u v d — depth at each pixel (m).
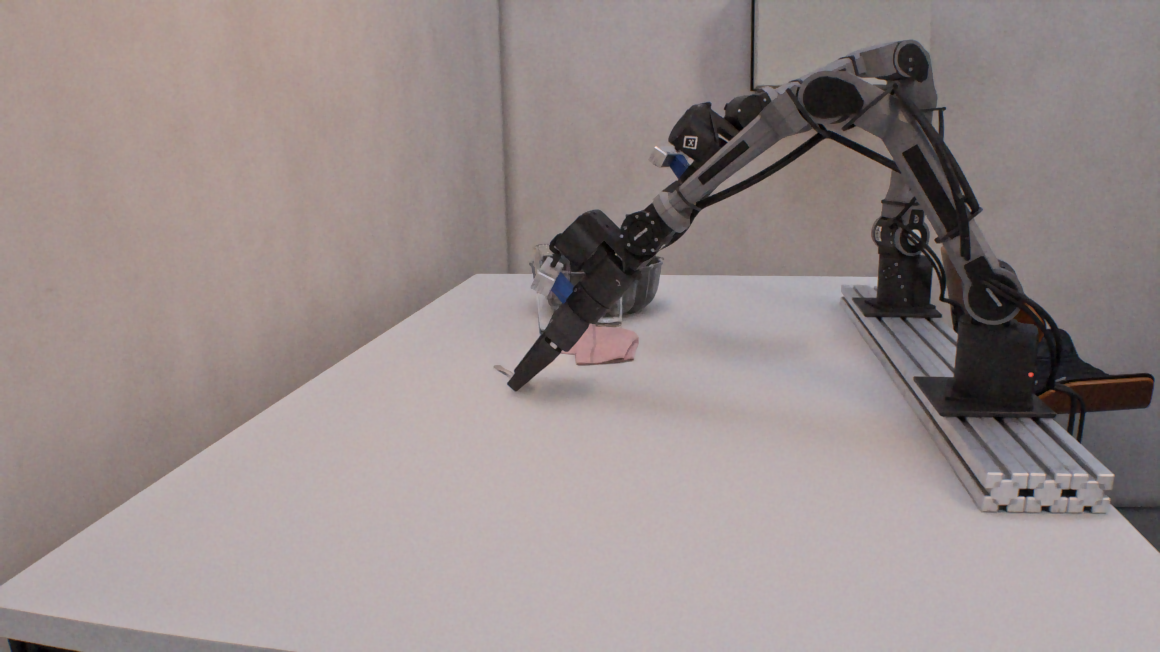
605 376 1.162
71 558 0.661
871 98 0.855
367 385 1.137
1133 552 0.643
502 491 0.798
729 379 1.137
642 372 1.177
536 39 2.489
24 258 0.767
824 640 0.552
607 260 1.037
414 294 1.848
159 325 0.982
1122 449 2.517
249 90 1.165
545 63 2.503
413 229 1.833
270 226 1.237
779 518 0.732
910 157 0.863
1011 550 0.659
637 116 2.501
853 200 2.463
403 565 0.661
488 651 0.548
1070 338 2.351
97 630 0.571
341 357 1.489
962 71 2.324
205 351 1.078
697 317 1.504
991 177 2.383
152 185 0.961
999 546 0.666
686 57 2.435
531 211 2.624
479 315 1.553
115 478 0.903
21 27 0.746
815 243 2.512
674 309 1.572
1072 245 2.393
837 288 1.742
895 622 0.569
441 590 0.624
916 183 0.867
